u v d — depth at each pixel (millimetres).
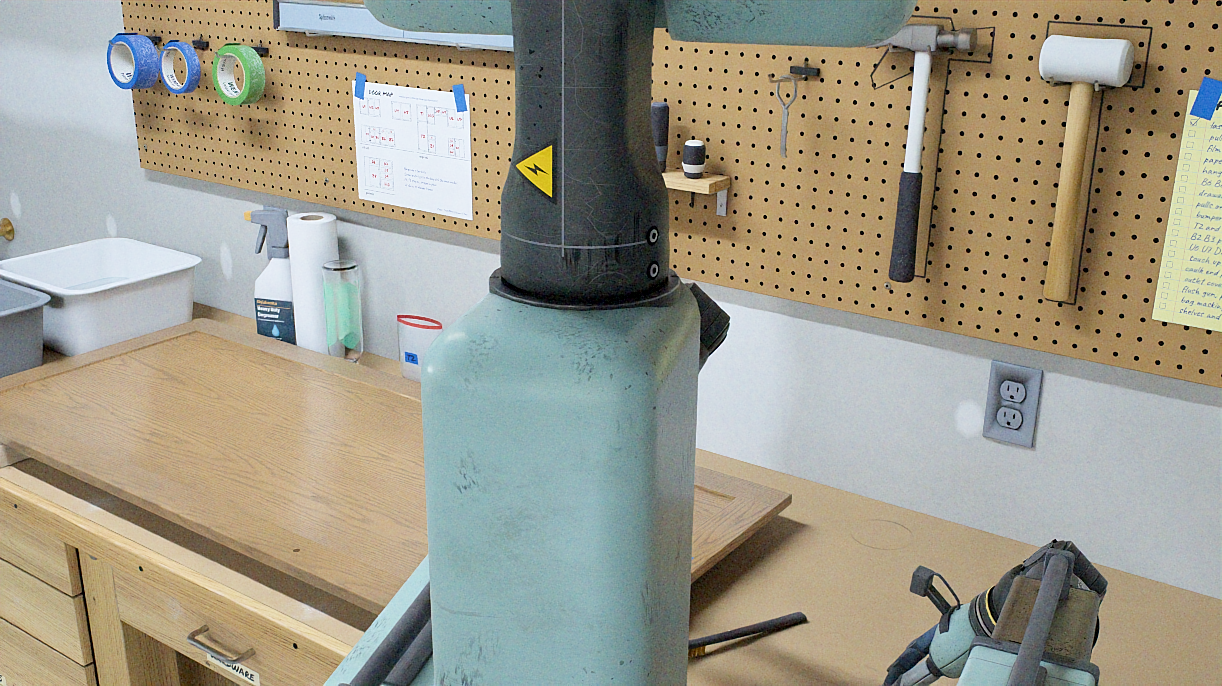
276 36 2266
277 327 2376
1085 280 1527
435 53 2050
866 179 1661
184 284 2434
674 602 455
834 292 1736
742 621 1498
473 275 2173
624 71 391
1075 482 1631
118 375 2114
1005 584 1135
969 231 1597
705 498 1698
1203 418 1513
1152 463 1565
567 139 393
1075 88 1427
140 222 2726
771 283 1792
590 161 395
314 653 1455
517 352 380
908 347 1720
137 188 2698
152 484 1705
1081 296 1535
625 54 389
